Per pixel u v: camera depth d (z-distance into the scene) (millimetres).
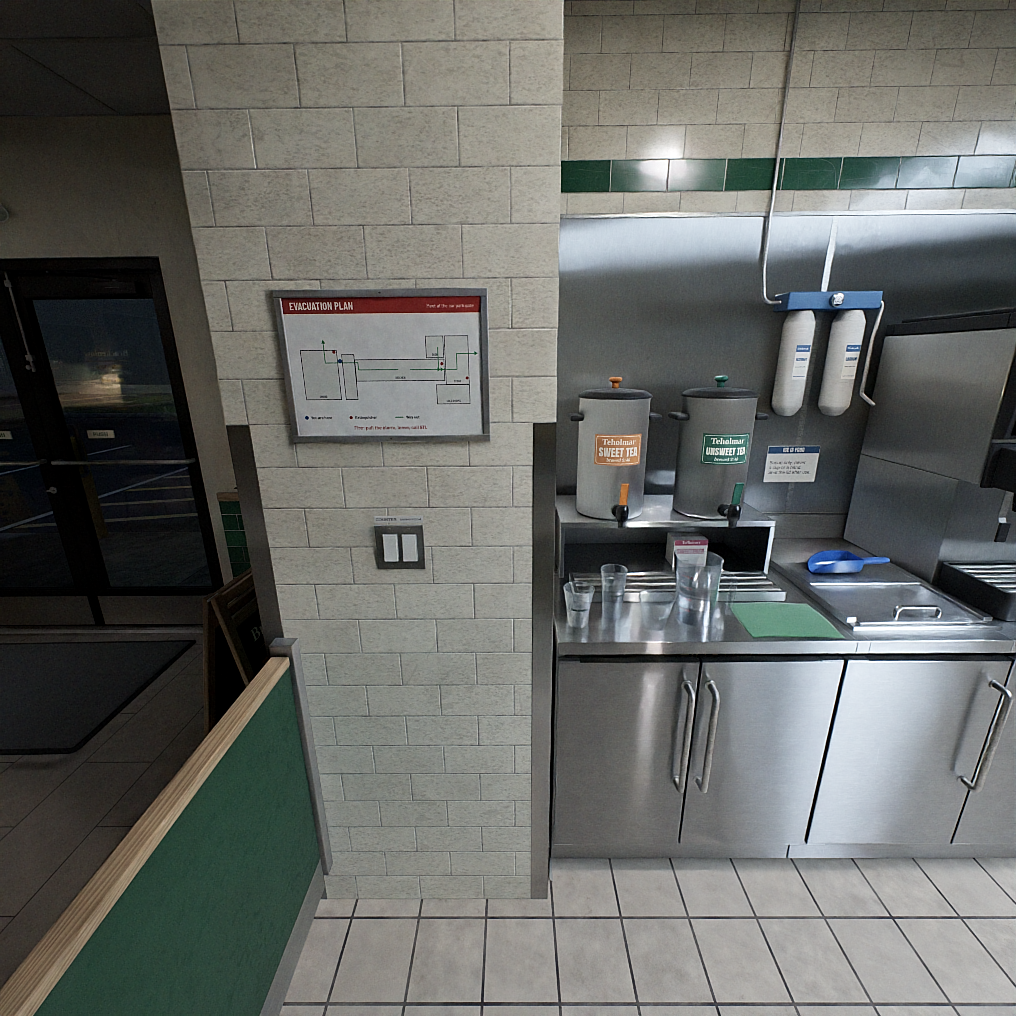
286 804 1200
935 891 1535
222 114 922
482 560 1188
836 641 1284
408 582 1206
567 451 1964
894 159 1662
